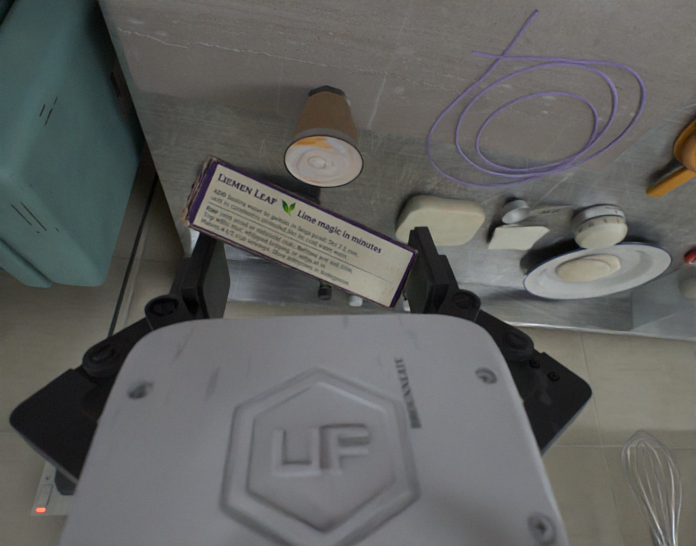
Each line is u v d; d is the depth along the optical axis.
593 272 0.753
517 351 0.135
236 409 0.092
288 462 0.084
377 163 0.516
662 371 0.915
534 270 0.746
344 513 0.077
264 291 0.746
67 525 0.075
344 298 0.775
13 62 0.350
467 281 0.847
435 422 0.092
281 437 0.087
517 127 0.452
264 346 0.105
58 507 0.554
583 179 0.539
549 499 0.083
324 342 0.107
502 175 0.528
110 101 0.468
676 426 0.867
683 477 0.824
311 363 0.102
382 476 0.083
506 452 0.089
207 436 0.086
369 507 0.077
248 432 0.087
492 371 0.106
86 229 0.443
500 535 0.076
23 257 0.445
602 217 0.581
